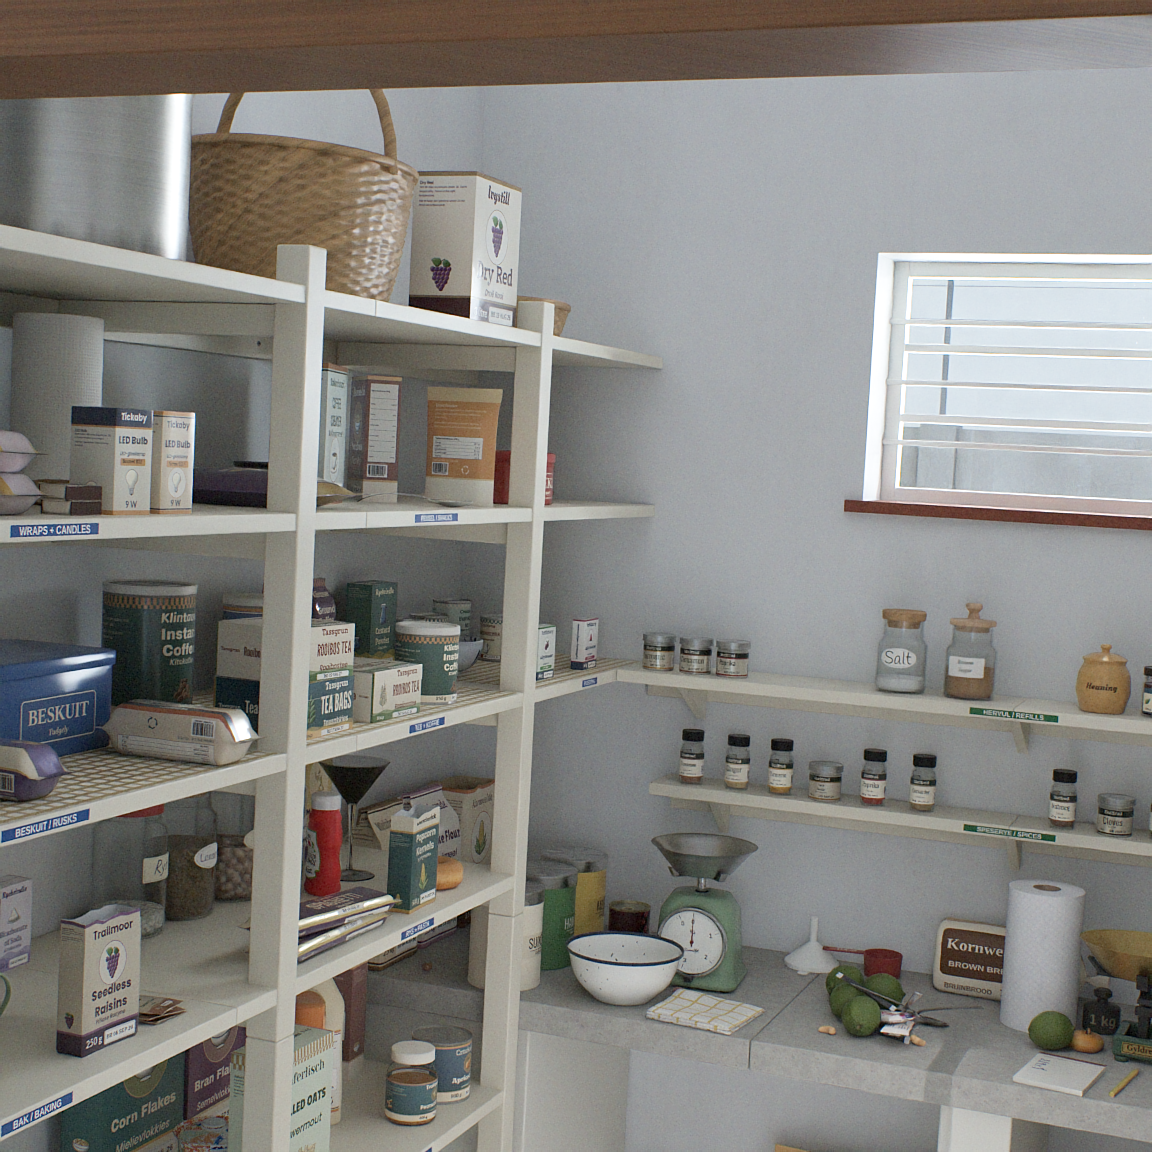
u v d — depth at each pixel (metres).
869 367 3.348
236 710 2.207
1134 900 3.219
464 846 3.486
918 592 3.335
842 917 3.417
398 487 3.391
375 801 3.400
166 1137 2.647
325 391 2.583
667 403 3.496
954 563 3.308
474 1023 3.131
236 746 2.182
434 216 2.785
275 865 2.316
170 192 2.066
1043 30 0.895
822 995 3.183
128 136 2.008
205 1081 2.745
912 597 3.339
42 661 2.142
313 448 2.301
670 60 1.007
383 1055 3.200
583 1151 3.382
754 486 3.440
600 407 3.547
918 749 3.348
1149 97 3.146
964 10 0.802
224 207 2.408
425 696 2.786
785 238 3.395
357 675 2.588
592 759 3.589
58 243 1.818
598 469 3.555
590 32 0.868
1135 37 0.900
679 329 3.480
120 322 2.377
